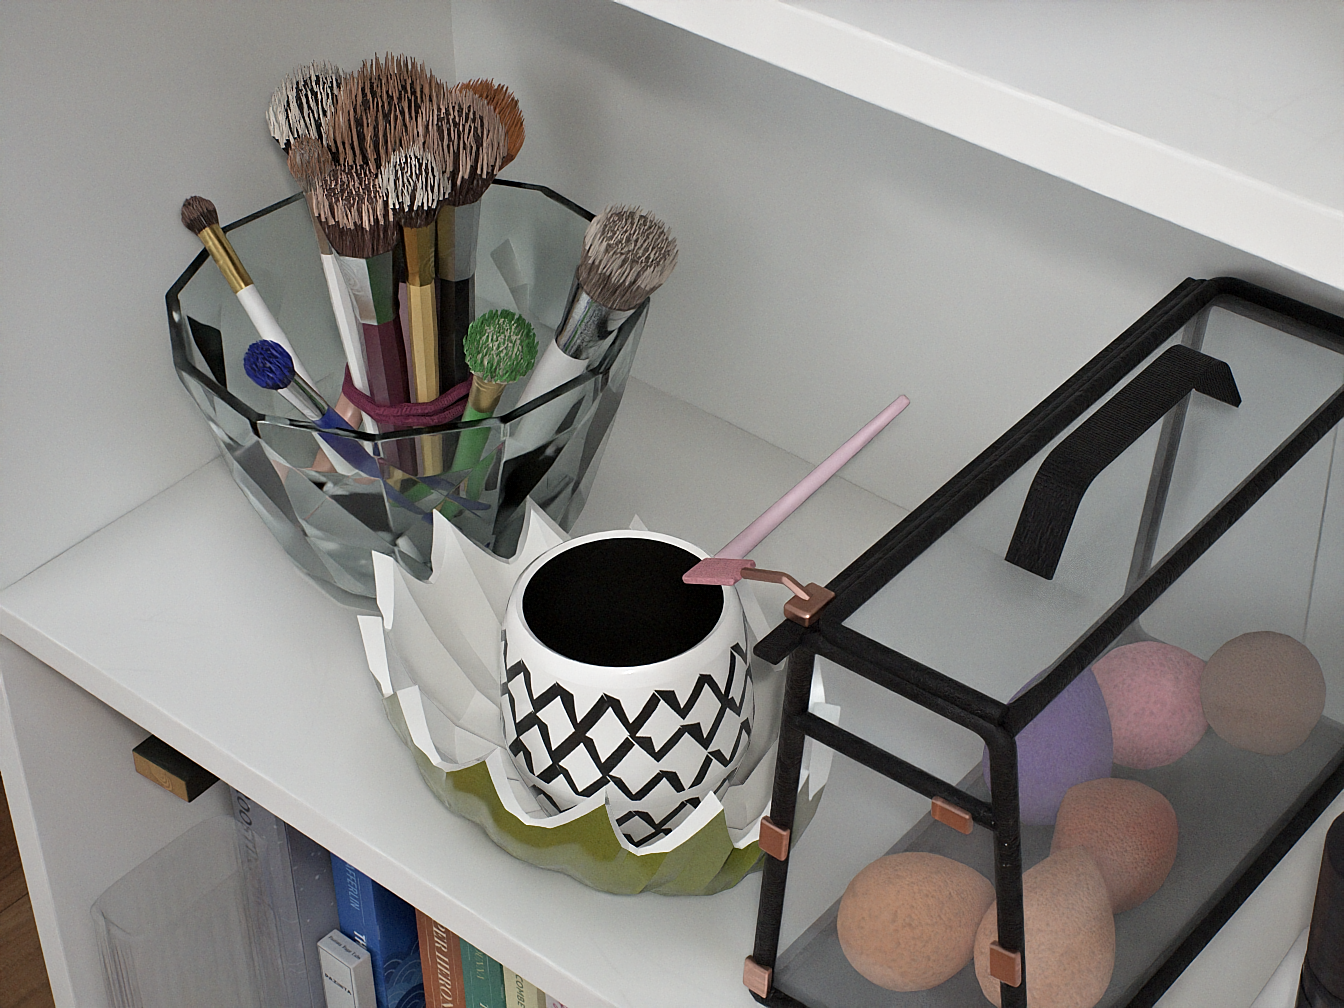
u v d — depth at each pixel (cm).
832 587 74.5
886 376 99.3
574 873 85.0
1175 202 53.7
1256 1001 81.6
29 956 188.7
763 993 82.3
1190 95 54.8
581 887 87.2
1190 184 53.3
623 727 82.4
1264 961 84.1
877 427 86.8
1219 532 76.1
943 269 94.7
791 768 76.2
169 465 103.7
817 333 100.6
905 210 94.6
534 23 102.8
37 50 90.9
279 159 101.7
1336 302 84.1
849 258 97.6
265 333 97.2
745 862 82.9
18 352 95.5
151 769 106.4
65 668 97.6
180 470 104.2
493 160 90.0
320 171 90.6
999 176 90.9
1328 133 53.6
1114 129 53.9
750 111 97.3
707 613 87.7
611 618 89.3
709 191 100.8
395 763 91.8
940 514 75.9
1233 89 55.0
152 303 99.6
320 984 118.7
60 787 106.1
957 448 98.6
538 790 85.4
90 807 107.9
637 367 108.6
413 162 89.0
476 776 83.3
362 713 93.8
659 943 85.2
